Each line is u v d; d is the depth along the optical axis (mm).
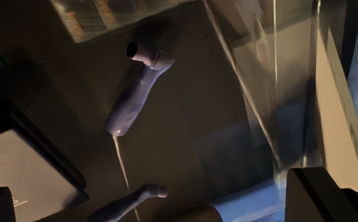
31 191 244
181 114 544
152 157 527
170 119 543
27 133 215
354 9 246
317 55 236
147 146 534
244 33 561
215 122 532
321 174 105
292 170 108
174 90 559
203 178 506
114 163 531
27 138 208
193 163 516
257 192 477
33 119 575
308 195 98
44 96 586
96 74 587
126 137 543
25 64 585
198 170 511
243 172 502
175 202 500
